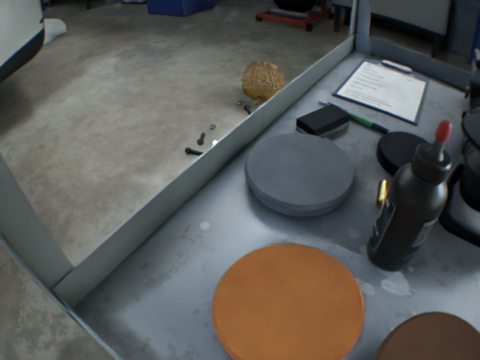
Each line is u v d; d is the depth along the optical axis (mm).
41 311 761
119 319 295
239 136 444
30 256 240
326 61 603
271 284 289
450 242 326
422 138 434
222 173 434
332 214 373
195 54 1861
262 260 308
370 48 697
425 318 244
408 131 481
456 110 528
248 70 1317
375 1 1734
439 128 212
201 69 1697
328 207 357
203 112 1383
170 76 1664
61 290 280
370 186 400
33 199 1075
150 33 2256
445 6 1442
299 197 362
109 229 963
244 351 245
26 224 228
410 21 1669
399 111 515
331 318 259
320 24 2228
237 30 2148
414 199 241
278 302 276
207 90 1521
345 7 1906
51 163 1217
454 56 1886
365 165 429
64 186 1113
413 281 299
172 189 369
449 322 236
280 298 278
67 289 287
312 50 1837
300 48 1861
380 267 311
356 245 340
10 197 207
